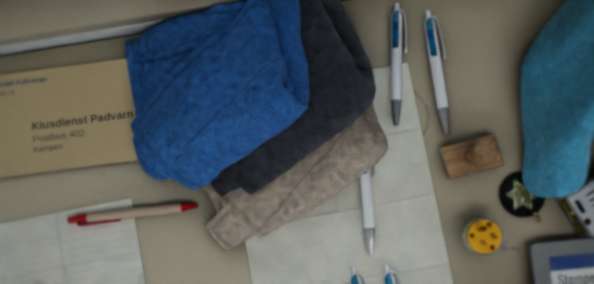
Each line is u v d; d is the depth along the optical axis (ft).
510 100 2.585
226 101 2.294
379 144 2.382
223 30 2.416
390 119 2.576
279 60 2.289
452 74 2.599
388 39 2.618
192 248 2.527
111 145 2.561
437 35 2.618
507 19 2.623
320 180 2.426
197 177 2.401
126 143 2.562
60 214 2.543
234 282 2.511
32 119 2.576
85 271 2.516
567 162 2.349
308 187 2.424
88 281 2.512
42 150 2.561
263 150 2.363
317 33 2.409
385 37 2.619
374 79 2.595
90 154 2.558
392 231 2.525
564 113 2.352
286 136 2.354
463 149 2.511
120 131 2.568
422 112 2.582
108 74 2.595
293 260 2.515
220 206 2.472
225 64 2.339
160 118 2.394
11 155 2.560
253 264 2.514
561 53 2.391
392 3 2.635
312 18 2.446
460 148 2.511
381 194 2.542
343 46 2.386
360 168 2.412
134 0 2.501
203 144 2.315
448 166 2.504
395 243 2.520
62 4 2.502
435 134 2.571
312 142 2.361
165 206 2.511
